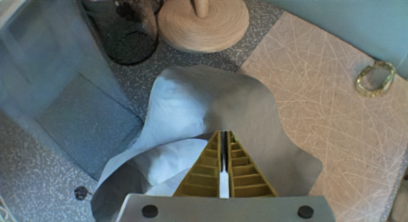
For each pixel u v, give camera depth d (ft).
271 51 1.386
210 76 0.989
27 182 1.111
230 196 0.446
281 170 1.088
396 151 1.131
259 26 1.472
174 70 0.936
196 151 0.800
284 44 1.405
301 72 1.327
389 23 1.142
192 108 0.866
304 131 1.194
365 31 1.289
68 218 1.046
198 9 1.382
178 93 0.890
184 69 0.980
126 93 1.309
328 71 1.328
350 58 1.364
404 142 1.148
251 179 0.492
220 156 0.575
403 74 1.308
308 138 1.179
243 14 1.442
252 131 0.972
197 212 0.319
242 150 0.580
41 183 1.112
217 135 0.656
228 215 0.315
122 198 1.069
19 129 1.238
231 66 1.359
